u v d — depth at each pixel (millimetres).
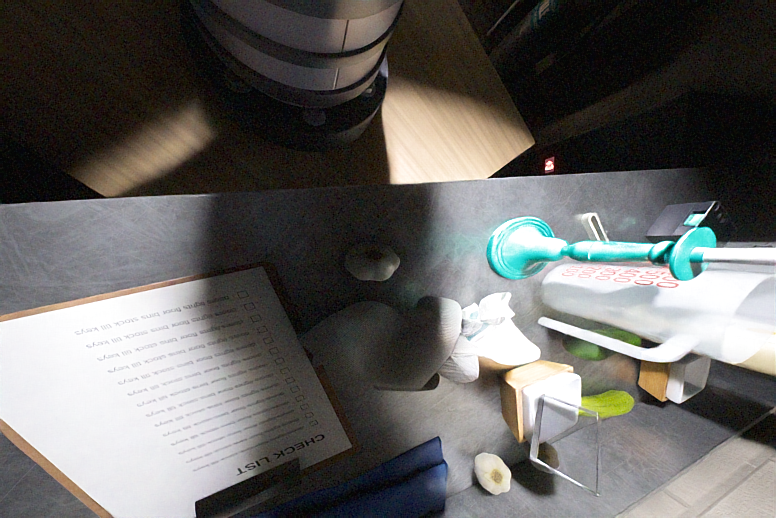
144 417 170
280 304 182
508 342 211
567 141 816
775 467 311
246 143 250
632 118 655
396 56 276
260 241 172
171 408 174
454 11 286
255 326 180
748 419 367
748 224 404
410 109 295
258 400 194
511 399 265
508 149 352
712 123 608
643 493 289
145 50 211
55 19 191
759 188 388
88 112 209
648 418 388
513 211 239
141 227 149
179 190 241
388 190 194
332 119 230
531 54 984
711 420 372
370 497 249
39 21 189
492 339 212
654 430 367
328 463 232
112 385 159
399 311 223
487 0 1055
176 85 223
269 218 171
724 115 617
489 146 341
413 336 172
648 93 871
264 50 144
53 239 138
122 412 165
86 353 151
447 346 171
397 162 304
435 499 277
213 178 247
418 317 197
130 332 156
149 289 155
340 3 115
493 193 227
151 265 155
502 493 306
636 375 398
